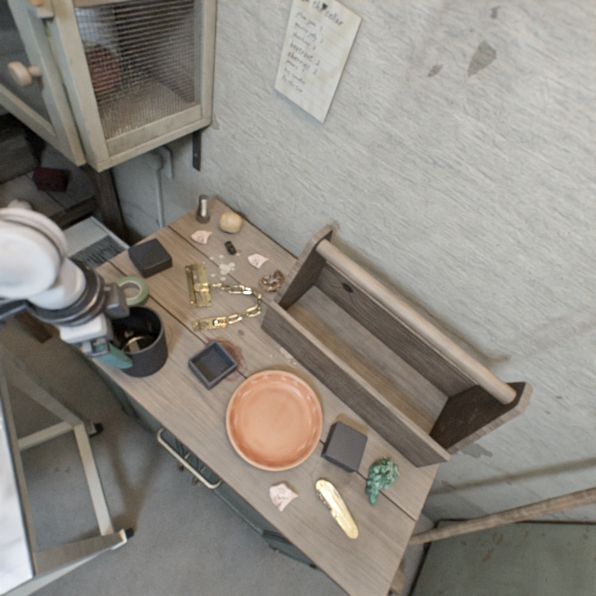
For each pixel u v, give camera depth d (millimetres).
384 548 528
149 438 1239
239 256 749
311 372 643
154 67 693
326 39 480
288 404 597
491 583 890
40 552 479
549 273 505
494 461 862
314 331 688
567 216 447
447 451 536
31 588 830
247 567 1118
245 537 1159
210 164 797
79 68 441
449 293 631
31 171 1107
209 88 642
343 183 618
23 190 1065
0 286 271
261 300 707
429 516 1321
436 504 1218
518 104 406
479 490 990
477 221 520
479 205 504
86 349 388
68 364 1297
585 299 498
